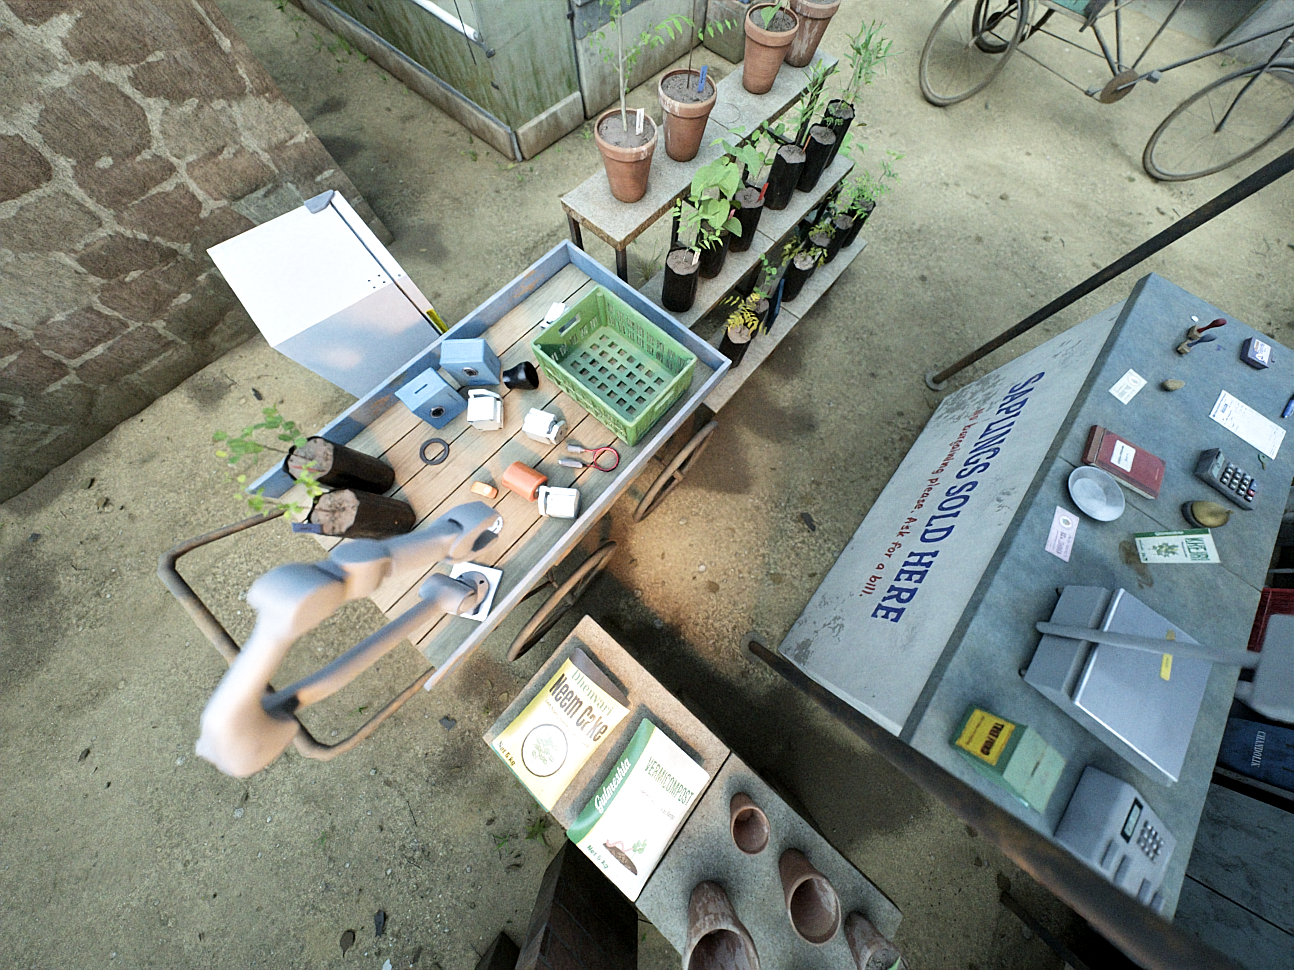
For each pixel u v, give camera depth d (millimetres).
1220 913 1115
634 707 1078
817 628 1428
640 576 1653
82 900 1246
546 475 987
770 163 1146
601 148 982
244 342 1886
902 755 656
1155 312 1138
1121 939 355
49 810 1310
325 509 745
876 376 2035
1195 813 744
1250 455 1002
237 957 1226
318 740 1413
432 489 960
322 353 1059
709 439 1574
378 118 2437
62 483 1644
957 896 1370
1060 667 749
